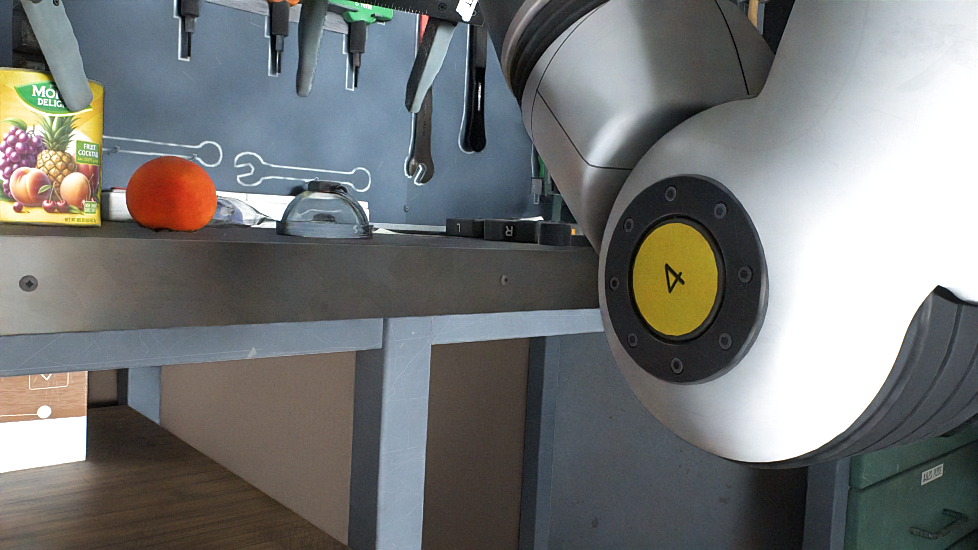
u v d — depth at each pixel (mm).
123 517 595
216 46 1004
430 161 1232
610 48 217
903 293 153
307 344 497
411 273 506
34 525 572
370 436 546
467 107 1286
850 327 156
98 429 826
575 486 1421
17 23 855
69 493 639
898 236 149
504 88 1337
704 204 174
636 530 1319
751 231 163
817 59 155
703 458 1221
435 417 1321
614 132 209
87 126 538
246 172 1044
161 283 402
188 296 411
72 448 714
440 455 1335
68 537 555
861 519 1055
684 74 210
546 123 236
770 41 1856
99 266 381
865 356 157
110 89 925
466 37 1273
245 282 432
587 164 217
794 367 161
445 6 449
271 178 1069
